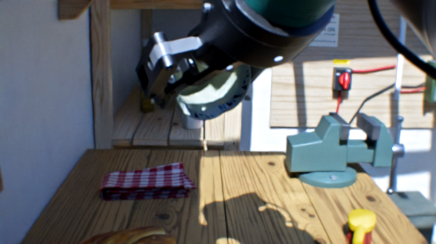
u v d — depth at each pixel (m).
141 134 1.161
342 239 0.667
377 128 0.837
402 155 0.893
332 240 0.665
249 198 0.808
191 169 0.937
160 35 0.301
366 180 0.892
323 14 0.266
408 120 2.163
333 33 2.040
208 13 0.287
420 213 1.966
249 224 0.714
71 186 0.834
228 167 0.953
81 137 1.006
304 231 0.693
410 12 0.185
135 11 1.785
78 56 0.968
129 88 1.687
